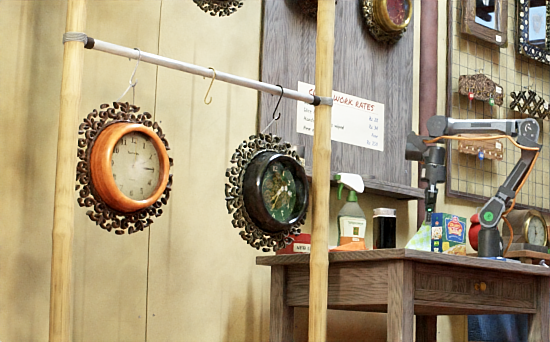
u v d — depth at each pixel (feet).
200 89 10.867
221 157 11.021
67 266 8.106
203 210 10.798
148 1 10.429
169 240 10.452
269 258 10.893
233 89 11.200
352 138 12.446
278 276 10.938
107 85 10.012
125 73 10.177
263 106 11.443
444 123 11.984
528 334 11.828
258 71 11.480
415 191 12.823
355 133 12.489
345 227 11.678
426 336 12.551
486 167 14.424
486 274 11.163
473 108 14.296
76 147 8.250
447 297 10.660
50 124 9.513
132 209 8.646
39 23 9.476
